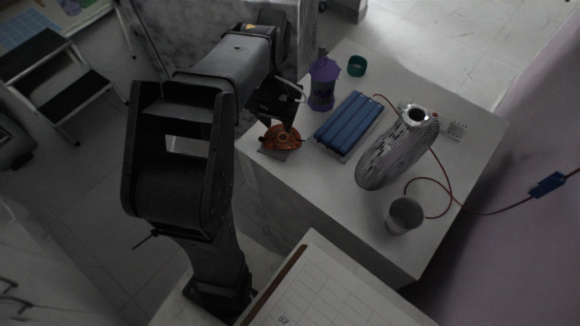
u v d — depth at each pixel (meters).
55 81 2.019
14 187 1.664
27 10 1.931
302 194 0.704
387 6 2.328
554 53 1.200
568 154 0.493
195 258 0.387
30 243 1.188
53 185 1.667
